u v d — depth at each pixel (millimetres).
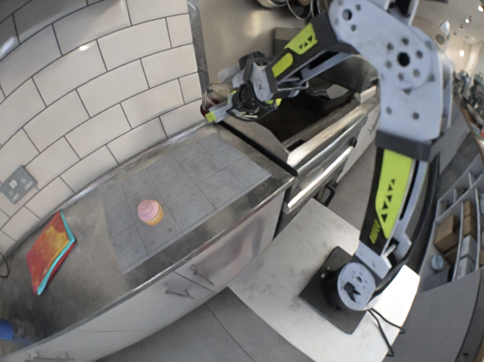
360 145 1262
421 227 147
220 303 986
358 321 228
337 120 649
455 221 776
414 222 1194
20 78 170
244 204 437
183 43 439
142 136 546
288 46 181
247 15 689
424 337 315
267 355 740
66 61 251
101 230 394
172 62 458
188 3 353
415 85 75
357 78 655
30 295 219
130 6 269
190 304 728
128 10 275
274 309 282
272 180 482
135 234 388
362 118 682
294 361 692
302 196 646
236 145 589
